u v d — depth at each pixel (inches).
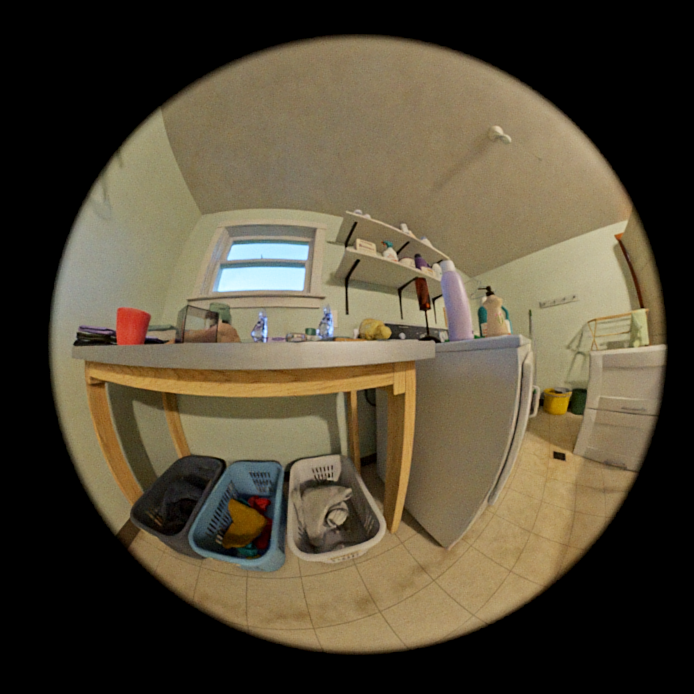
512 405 6.72
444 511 8.97
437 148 10.28
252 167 12.22
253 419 23.71
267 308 27.34
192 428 16.15
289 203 27.61
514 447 6.86
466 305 12.76
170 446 10.55
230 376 7.45
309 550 6.31
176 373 5.29
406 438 12.74
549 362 29.59
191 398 17.50
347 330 34.38
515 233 25.91
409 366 13.43
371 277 35.02
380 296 39.14
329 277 33.67
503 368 7.94
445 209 29.17
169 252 11.76
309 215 32.48
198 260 19.11
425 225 38.55
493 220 25.81
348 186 24.90
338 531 11.25
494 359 8.79
